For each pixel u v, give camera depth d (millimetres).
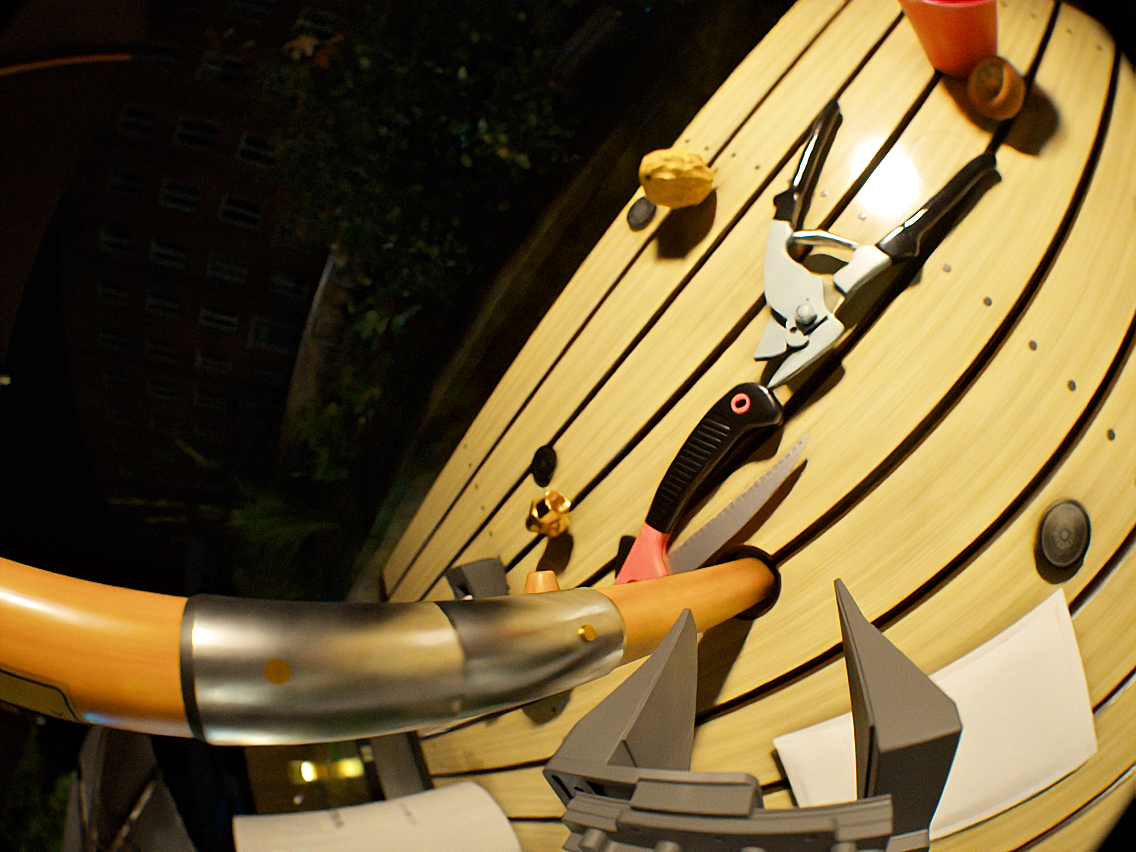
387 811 358
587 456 425
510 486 525
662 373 367
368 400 1289
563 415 467
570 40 567
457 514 626
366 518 1353
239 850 186
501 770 437
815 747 177
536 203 809
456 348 971
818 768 168
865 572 201
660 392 365
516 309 913
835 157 240
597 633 131
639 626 149
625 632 142
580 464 431
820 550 229
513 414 550
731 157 329
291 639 73
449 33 547
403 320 1109
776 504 262
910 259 189
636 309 405
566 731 365
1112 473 67
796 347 244
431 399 1036
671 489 311
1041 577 102
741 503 272
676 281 369
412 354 1269
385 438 1362
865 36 188
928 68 146
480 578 471
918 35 120
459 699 92
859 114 215
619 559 345
